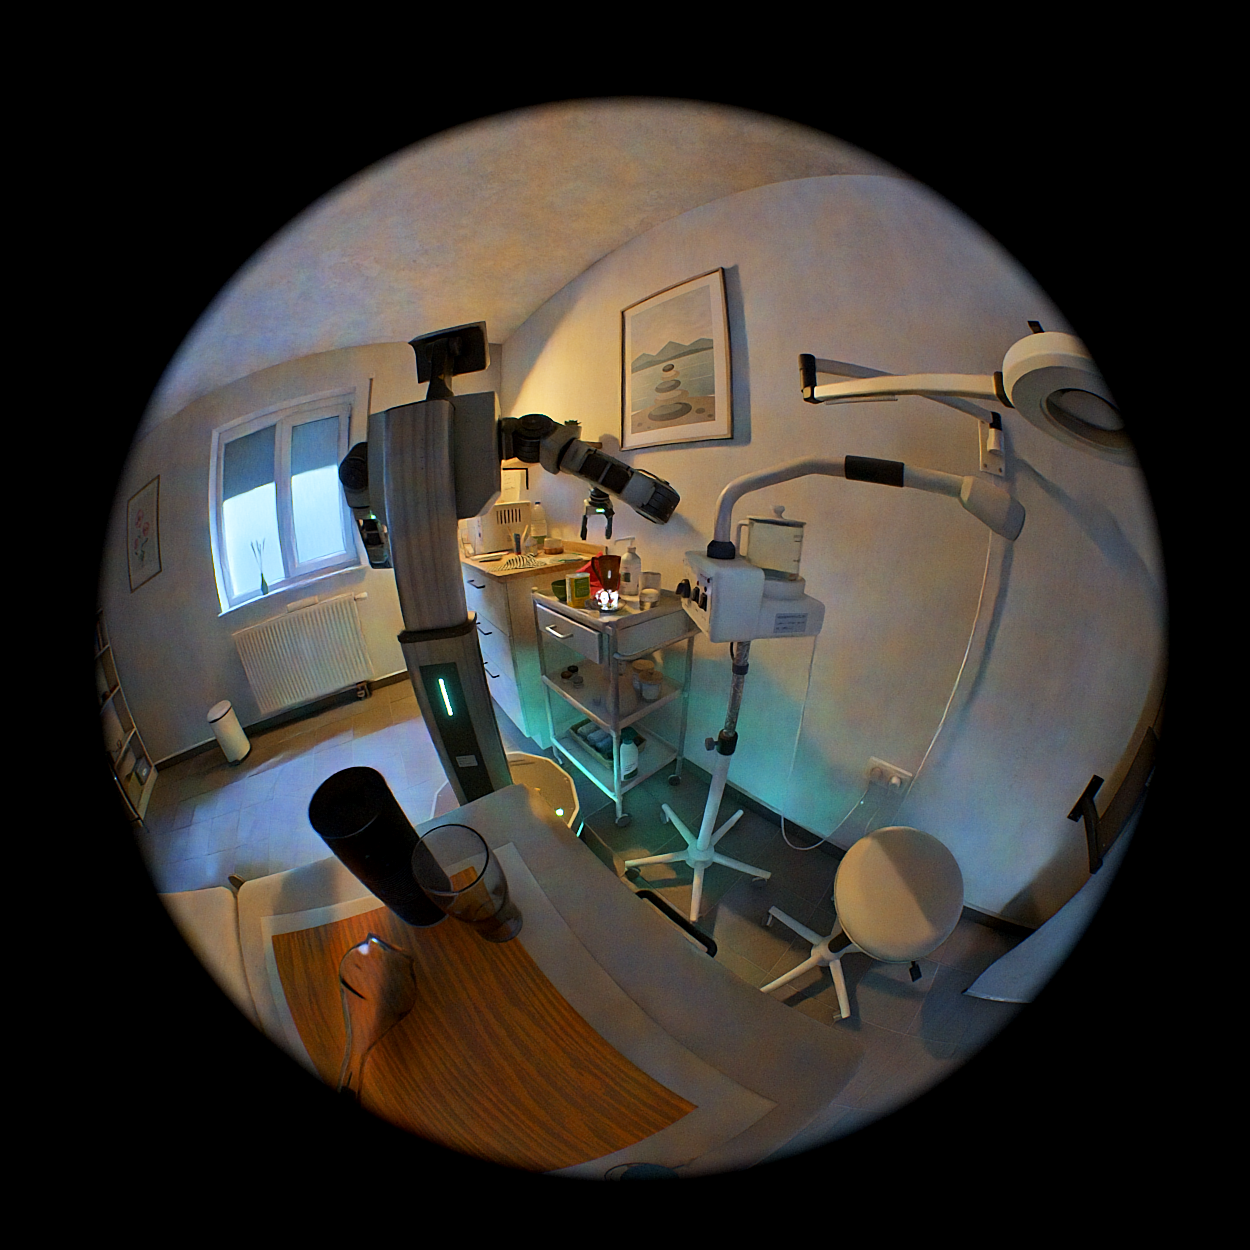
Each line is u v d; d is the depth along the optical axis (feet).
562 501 5.455
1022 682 1.347
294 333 1.779
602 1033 0.551
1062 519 0.780
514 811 1.516
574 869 1.230
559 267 3.110
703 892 2.942
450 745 2.126
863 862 1.534
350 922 0.701
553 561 4.565
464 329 1.548
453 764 2.190
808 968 1.704
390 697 6.298
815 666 2.953
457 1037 0.418
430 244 1.618
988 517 0.744
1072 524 0.698
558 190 1.211
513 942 0.867
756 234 1.499
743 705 3.755
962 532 1.600
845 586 2.537
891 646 2.320
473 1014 0.535
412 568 1.688
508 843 1.330
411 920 0.787
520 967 0.770
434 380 1.658
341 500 5.078
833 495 2.376
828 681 2.875
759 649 3.411
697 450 3.261
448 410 1.458
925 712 2.142
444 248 1.842
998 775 1.528
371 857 0.651
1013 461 1.022
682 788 4.460
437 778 4.360
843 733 2.841
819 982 1.665
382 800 0.920
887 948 0.939
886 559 2.185
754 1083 0.288
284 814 2.784
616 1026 0.581
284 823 2.641
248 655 3.718
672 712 4.750
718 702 4.041
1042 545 1.018
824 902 2.545
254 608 3.902
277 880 0.665
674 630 3.509
